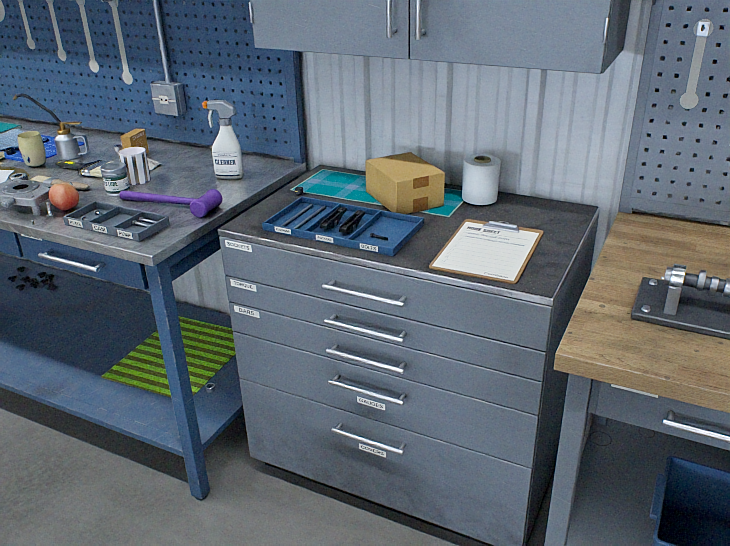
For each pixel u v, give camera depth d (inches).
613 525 71.97
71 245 72.92
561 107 73.57
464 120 79.37
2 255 131.27
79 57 99.18
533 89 73.49
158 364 98.83
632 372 49.82
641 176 73.24
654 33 64.89
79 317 110.88
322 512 84.62
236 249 73.31
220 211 77.20
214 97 91.46
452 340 65.77
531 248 66.88
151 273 71.22
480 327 63.65
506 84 75.09
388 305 67.39
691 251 65.79
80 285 120.14
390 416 74.03
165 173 88.40
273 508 85.38
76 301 115.35
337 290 67.47
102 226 72.29
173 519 84.28
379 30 65.72
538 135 75.93
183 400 78.81
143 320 109.57
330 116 87.16
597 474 78.28
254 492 87.76
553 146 76.06
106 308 113.11
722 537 70.05
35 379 96.73
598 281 61.26
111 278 74.60
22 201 76.88
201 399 91.89
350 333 71.38
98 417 89.26
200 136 95.54
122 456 94.08
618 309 57.12
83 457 94.11
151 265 68.52
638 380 49.88
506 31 60.49
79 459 93.79
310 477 84.95
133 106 98.68
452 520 76.89
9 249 80.86
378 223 72.89
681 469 71.17
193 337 104.68
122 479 90.34
